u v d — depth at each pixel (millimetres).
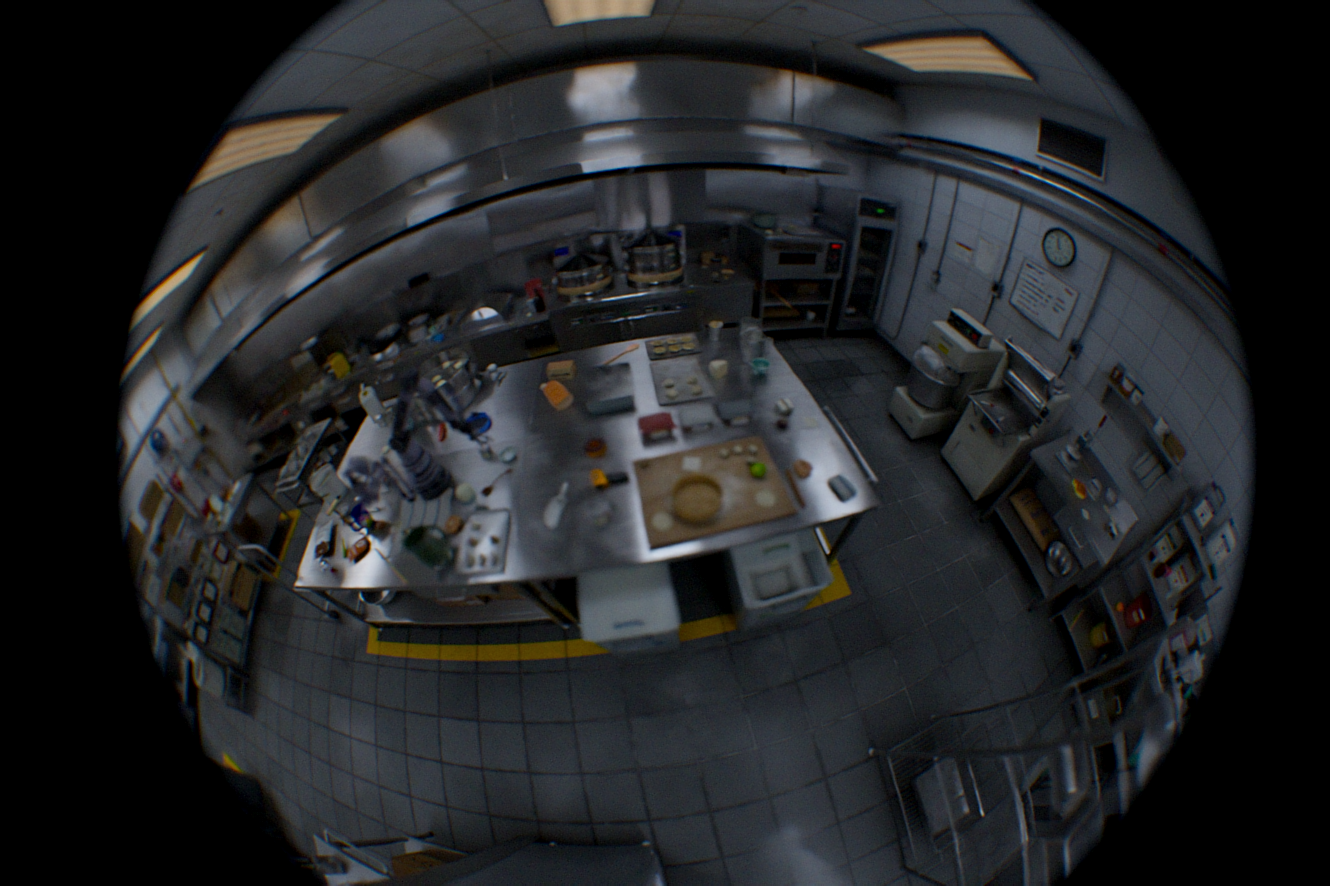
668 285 2985
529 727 1374
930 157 1986
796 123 2103
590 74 1564
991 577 1761
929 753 783
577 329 3029
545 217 2874
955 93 1248
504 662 1621
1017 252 1604
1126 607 804
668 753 1319
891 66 1325
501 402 1937
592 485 1491
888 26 705
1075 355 1349
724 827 1017
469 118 1551
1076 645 1101
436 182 1920
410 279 2820
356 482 791
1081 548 1112
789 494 1421
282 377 2699
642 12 900
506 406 1906
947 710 1255
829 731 1330
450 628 1728
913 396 2464
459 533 1323
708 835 988
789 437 1643
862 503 1366
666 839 975
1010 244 1624
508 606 1659
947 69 909
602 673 1618
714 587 1957
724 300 3131
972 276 2174
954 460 2315
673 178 2854
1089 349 1228
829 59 1571
